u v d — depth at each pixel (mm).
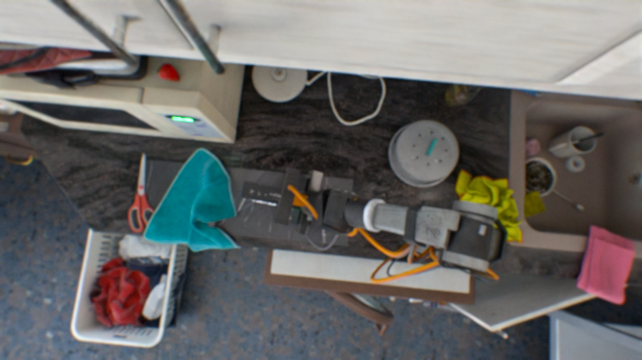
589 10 271
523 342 1703
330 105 941
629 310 1724
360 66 411
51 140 928
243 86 949
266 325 1716
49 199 1807
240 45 380
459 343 1703
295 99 943
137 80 645
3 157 1839
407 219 525
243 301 1732
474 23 301
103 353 1698
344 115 937
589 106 939
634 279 874
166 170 913
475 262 454
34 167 1831
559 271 877
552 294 985
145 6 328
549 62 353
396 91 946
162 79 654
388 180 911
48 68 585
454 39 328
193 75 655
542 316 1720
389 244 887
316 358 1694
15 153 1607
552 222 1055
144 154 914
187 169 910
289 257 932
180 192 902
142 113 704
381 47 356
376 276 925
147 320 1602
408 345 1702
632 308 1725
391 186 909
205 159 911
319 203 676
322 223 651
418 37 331
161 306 1595
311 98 944
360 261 930
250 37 361
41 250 1770
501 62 362
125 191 908
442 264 512
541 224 1050
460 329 1712
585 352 1476
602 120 1017
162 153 922
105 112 785
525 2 269
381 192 907
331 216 634
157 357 1695
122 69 599
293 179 712
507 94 945
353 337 1707
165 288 1590
